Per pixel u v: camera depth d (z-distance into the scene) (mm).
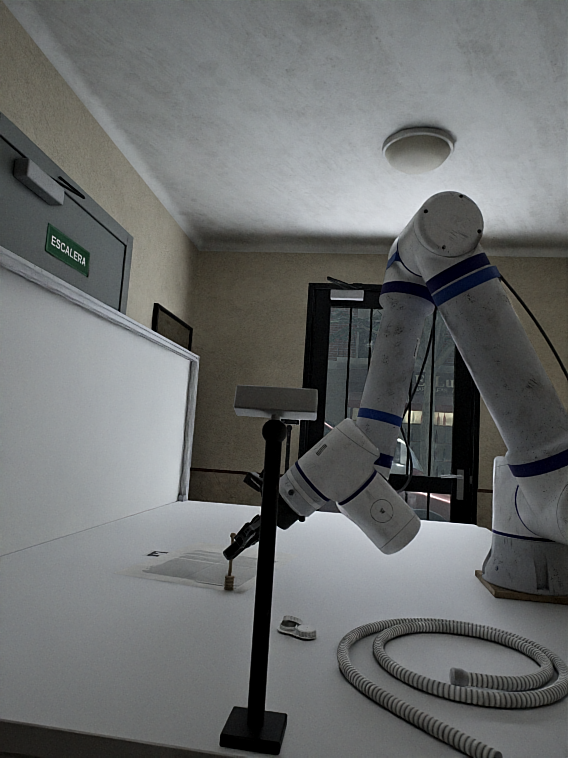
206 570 1219
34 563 1184
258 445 3461
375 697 641
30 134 1769
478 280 1053
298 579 1195
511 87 1908
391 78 1902
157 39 1787
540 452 1026
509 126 2135
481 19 1617
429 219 1046
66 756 542
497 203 2798
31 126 1772
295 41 1755
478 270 1056
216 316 3604
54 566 1170
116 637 794
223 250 3655
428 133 2176
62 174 1909
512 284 3378
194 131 2315
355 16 1637
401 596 1113
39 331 1336
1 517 1226
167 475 2288
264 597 564
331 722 593
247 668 717
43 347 1356
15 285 1236
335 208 2984
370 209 2967
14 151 1655
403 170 2377
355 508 1017
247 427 3485
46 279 1305
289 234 3404
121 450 1831
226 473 3464
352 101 2043
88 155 2146
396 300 1208
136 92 2074
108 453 1737
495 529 1242
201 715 589
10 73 1656
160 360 2146
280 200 2929
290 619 864
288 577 1207
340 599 1063
